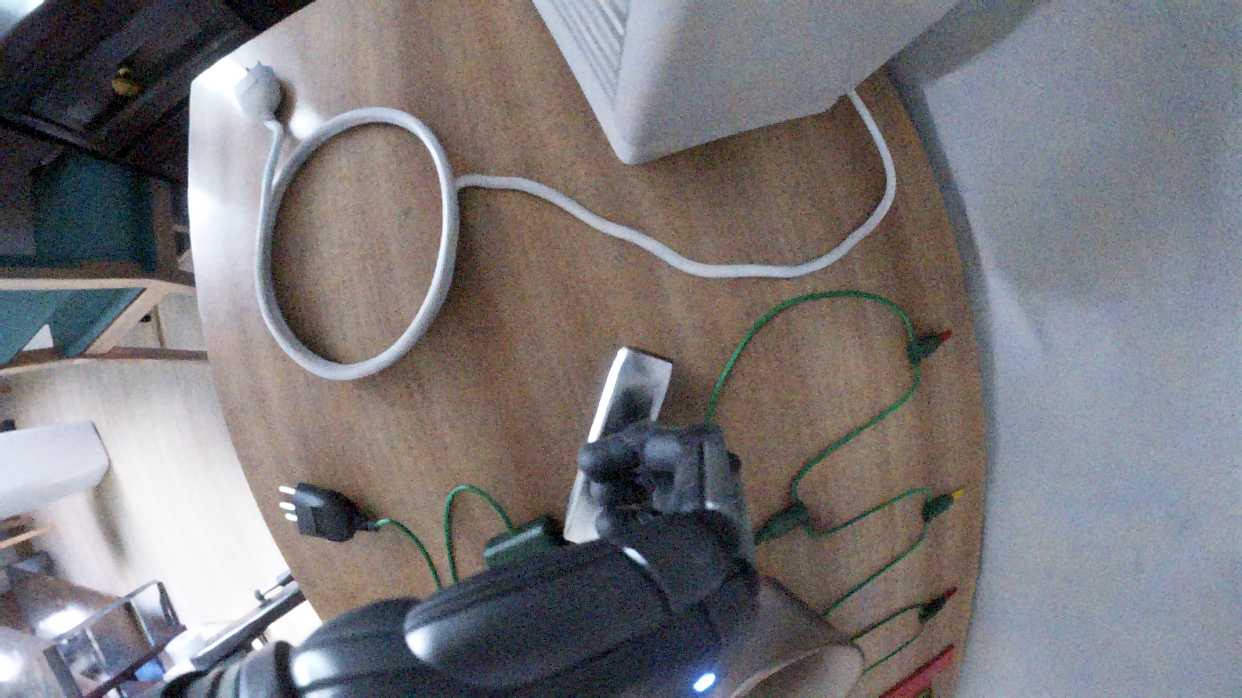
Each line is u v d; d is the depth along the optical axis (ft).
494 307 0.640
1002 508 0.791
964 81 0.567
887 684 0.796
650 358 0.605
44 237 0.975
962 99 0.598
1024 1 0.343
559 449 0.660
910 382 0.727
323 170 0.589
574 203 0.625
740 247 0.675
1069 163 0.413
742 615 0.240
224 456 2.673
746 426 0.691
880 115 0.696
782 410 0.696
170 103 0.916
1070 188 0.431
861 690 0.783
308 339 0.604
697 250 0.668
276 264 0.587
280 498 0.605
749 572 0.271
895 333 0.717
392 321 0.622
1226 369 0.226
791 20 0.279
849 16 0.282
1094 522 0.475
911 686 0.790
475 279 0.634
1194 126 0.201
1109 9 0.234
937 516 0.761
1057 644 0.536
